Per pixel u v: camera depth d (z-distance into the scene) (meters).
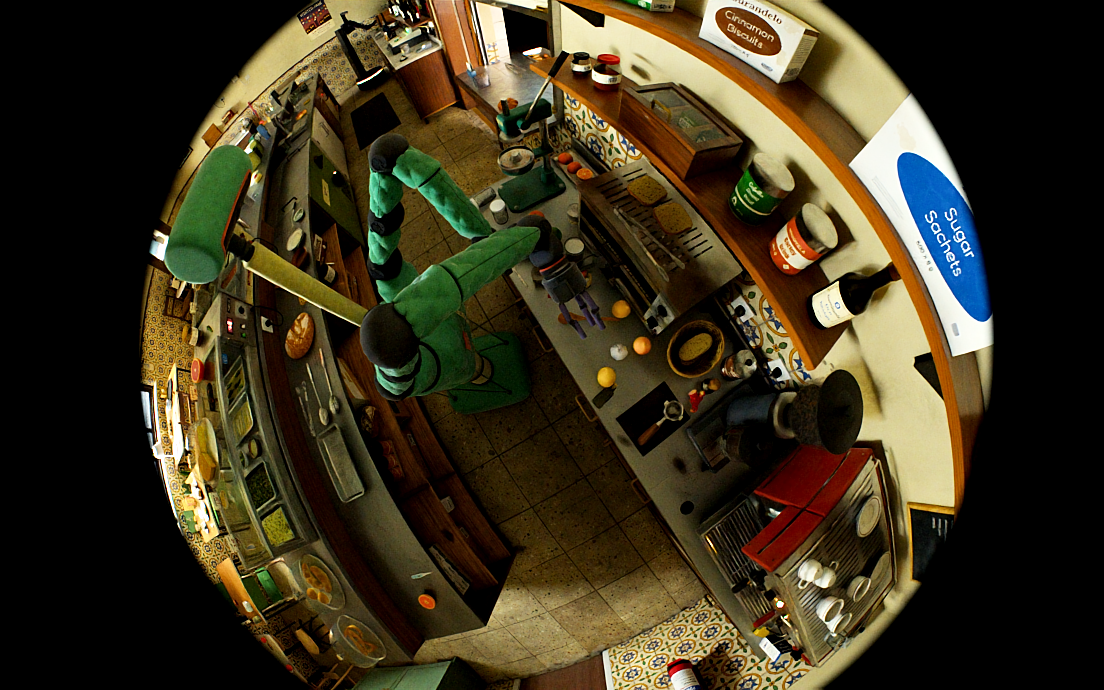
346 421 1.062
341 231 1.852
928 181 0.127
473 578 1.258
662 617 1.587
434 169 0.549
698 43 0.296
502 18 1.070
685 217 0.845
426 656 1.472
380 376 0.593
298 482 0.850
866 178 0.223
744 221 0.572
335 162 2.043
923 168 0.124
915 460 0.380
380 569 0.919
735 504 0.865
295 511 0.743
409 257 2.206
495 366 1.830
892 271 0.288
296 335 1.065
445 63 1.986
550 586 1.683
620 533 1.766
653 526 1.768
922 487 0.346
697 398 1.027
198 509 0.989
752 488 0.876
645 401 1.060
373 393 1.474
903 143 0.133
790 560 0.468
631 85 0.696
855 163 0.225
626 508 1.804
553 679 1.350
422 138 2.533
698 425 0.994
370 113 2.767
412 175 0.537
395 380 0.567
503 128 0.844
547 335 1.122
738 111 0.498
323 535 0.804
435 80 2.123
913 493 0.382
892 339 0.413
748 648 0.882
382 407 1.457
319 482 0.980
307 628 1.398
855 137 0.260
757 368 1.017
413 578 0.910
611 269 1.090
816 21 0.158
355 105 2.894
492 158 2.404
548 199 1.248
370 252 0.721
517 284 1.165
